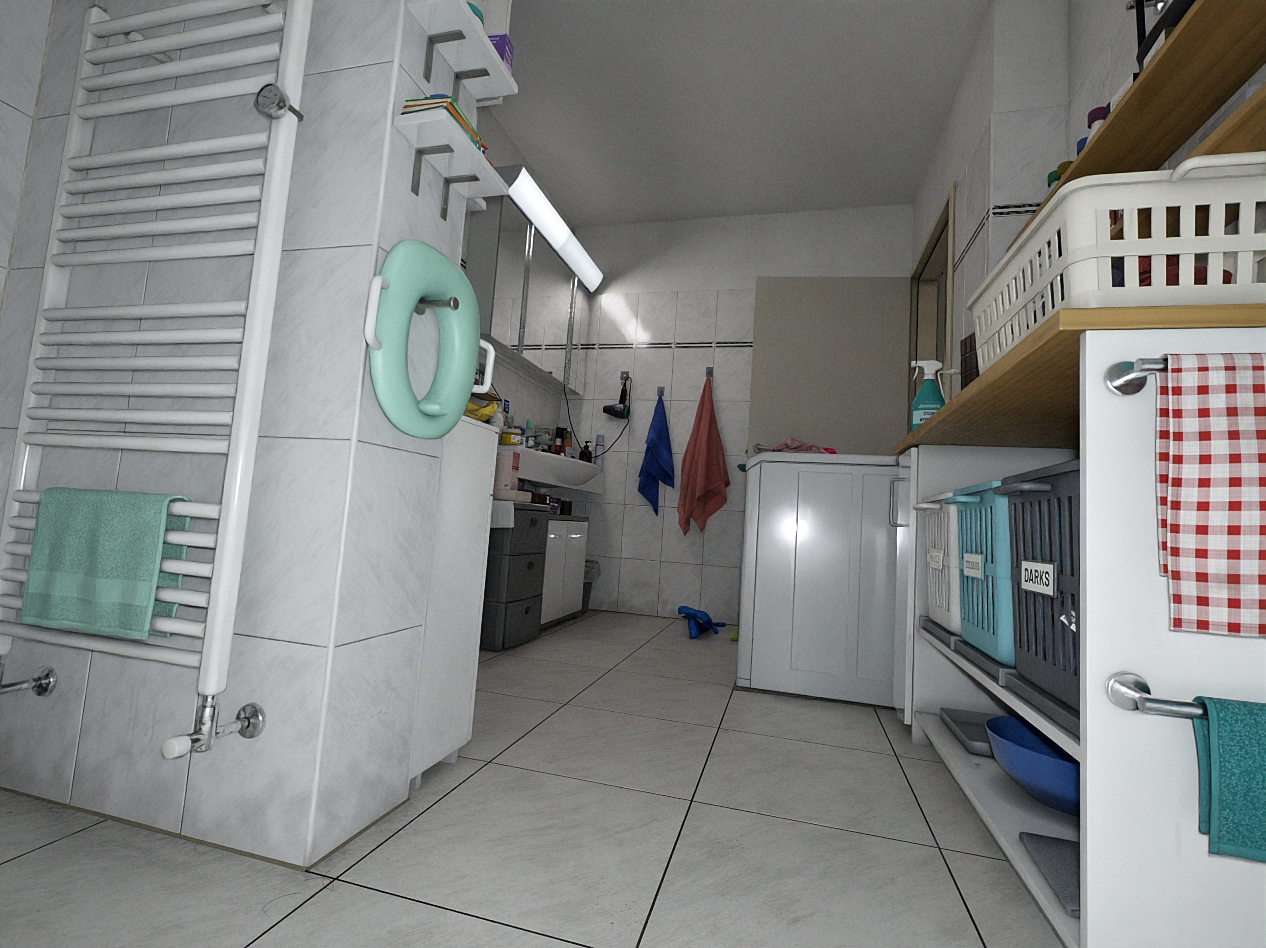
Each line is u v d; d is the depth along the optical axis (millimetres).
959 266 2304
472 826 1038
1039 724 838
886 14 2171
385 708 1043
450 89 1155
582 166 3236
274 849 901
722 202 3501
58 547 934
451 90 1158
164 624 879
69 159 1044
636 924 814
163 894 811
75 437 968
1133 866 661
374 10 1026
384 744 1045
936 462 1666
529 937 775
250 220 922
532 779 1238
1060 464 791
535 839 1010
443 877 889
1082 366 735
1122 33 1595
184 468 1027
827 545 2021
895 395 3200
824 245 3482
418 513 1112
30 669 1071
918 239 3198
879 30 2241
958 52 2318
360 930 767
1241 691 653
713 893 895
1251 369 622
